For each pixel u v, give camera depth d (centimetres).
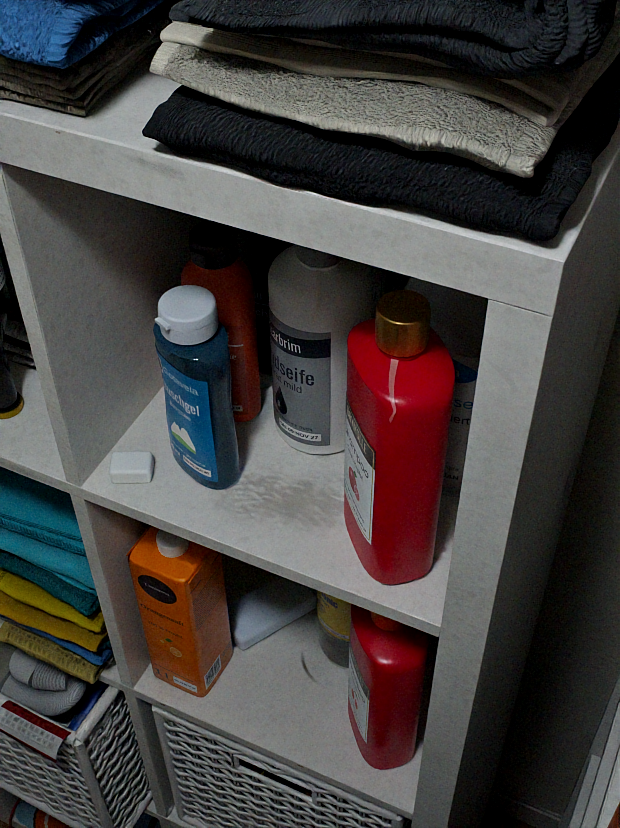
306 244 61.6
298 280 83.4
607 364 109.1
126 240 87.3
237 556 89.2
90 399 89.9
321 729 114.9
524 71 49.1
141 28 66.9
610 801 76.9
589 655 143.8
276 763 116.4
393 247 58.9
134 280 90.5
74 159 65.3
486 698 100.0
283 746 113.5
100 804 130.1
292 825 127.3
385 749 107.6
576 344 74.1
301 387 89.3
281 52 57.7
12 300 99.5
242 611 122.6
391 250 59.1
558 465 92.8
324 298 82.6
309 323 83.9
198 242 84.9
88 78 64.3
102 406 92.2
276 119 57.8
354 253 60.4
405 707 102.0
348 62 56.2
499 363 61.2
